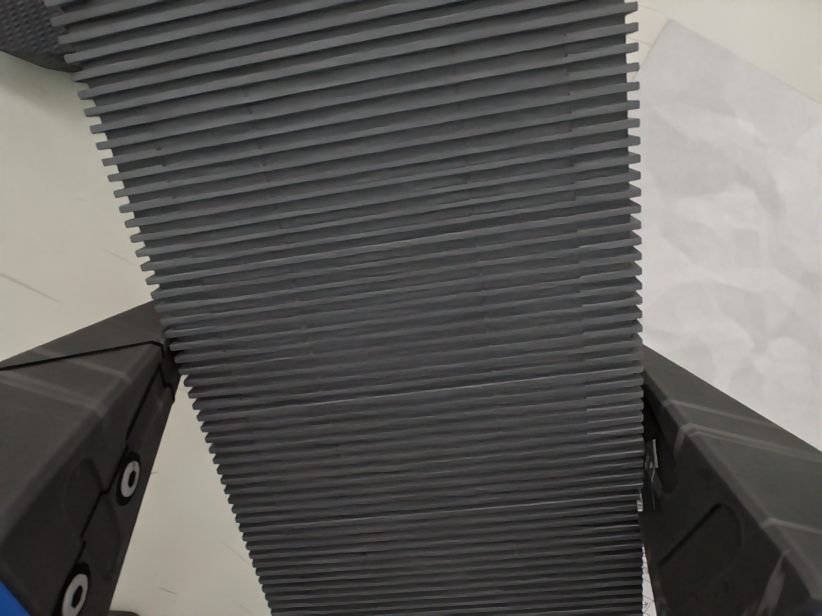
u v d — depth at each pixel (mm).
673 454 82
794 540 60
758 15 177
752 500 66
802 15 175
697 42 179
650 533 86
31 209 212
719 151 184
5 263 216
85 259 213
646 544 86
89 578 65
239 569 226
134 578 232
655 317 194
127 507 75
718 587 69
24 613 53
